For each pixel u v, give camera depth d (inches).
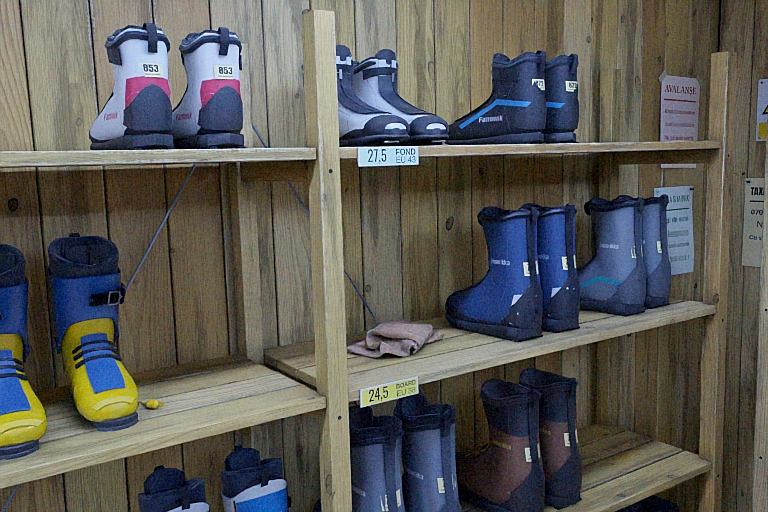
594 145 62.79
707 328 76.56
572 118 63.44
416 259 73.34
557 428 67.56
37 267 53.64
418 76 71.38
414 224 72.79
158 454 60.13
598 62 85.83
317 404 49.43
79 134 54.44
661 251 74.61
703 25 96.50
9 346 45.30
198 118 45.37
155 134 43.30
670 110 94.13
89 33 54.21
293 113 64.14
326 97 47.28
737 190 98.55
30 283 53.48
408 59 70.52
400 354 58.88
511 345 61.92
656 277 74.47
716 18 98.00
